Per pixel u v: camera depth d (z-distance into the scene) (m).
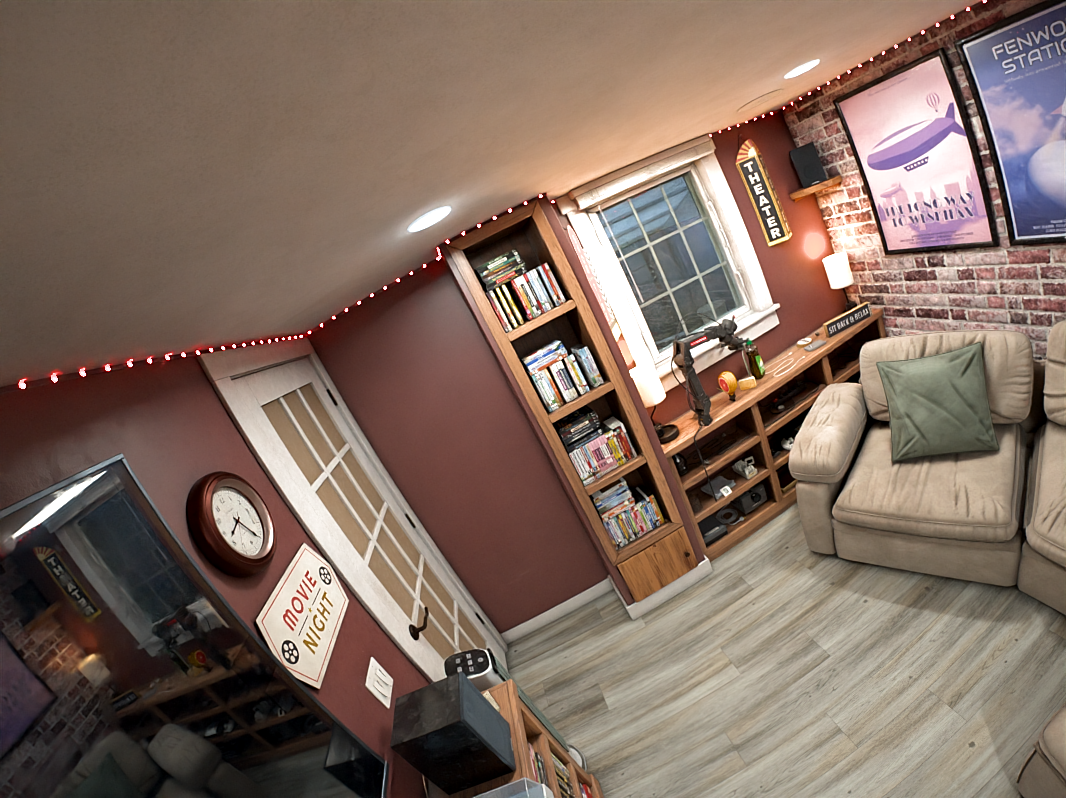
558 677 2.021
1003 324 1.395
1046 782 0.475
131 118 0.251
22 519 0.369
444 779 0.883
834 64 1.287
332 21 0.290
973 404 1.245
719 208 2.124
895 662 1.188
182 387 0.927
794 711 1.271
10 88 0.150
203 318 0.845
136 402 0.749
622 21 0.511
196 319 0.821
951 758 0.797
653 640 1.959
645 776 1.337
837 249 2.230
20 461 0.439
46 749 0.258
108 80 0.204
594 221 2.096
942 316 1.720
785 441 2.250
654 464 1.967
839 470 1.598
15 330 0.369
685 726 1.458
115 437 0.655
